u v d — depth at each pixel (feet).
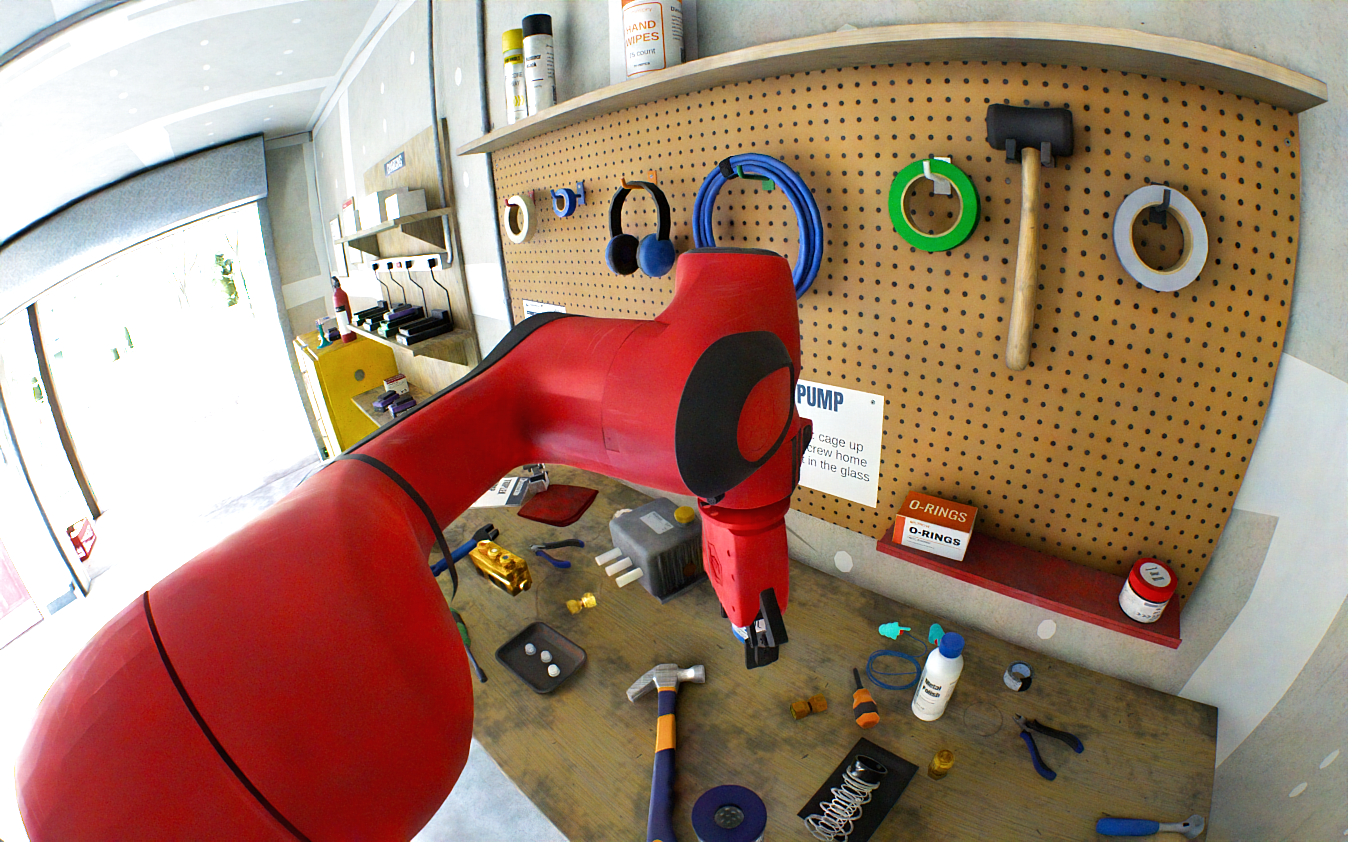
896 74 1.805
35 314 5.453
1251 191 1.028
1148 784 1.433
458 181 4.560
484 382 0.896
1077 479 1.939
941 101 1.742
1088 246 1.596
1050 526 2.093
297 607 0.304
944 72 1.675
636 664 2.664
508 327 4.814
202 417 16.162
